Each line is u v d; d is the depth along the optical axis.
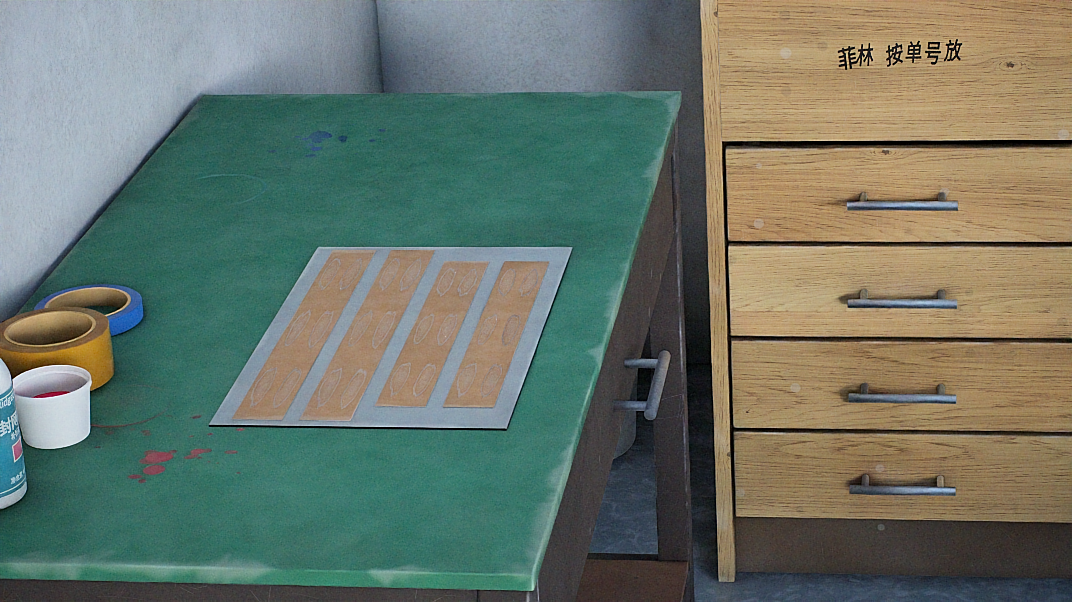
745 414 3.432
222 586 1.968
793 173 3.291
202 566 1.959
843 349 3.375
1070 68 3.186
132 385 2.286
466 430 2.160
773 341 3.386
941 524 3.488
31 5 2.527
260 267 2.539
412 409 2.200
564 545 2.140
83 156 2.683
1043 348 3.333
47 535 2.022
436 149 2.845
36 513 2.059
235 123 2.971
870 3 3.191
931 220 3.288
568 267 2.493
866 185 3.282
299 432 2.174
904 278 3.324
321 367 2.295
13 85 2.480
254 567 1.953
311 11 3.652
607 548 3.648
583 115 2.927
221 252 2.583
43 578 1.983
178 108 3.017
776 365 3.398
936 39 3.197
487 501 2.034
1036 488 3.412
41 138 2.558
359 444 2.146
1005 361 3.348
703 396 4.110
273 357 2.320
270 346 2.346
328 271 2.511
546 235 2.577
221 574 1.958
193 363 2.325
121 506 2.062
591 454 2.303
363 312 2.408
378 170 2.790
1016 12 3.169
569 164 2.773
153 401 2.251
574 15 4.032
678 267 3.032
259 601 1.968
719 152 3.296
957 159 3.251
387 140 2.883
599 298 2.415
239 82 3.279
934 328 3.345
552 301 2.409
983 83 3.210
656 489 3.150
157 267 2.554
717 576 3.553
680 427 3.112
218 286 2.497
